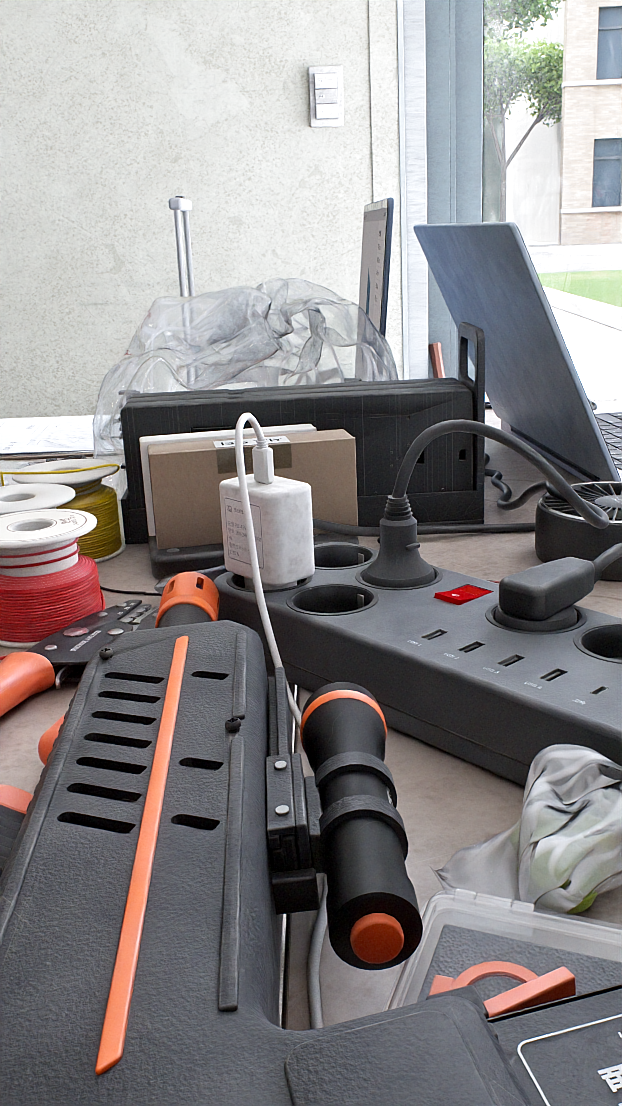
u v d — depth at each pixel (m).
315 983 0.301
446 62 2.280
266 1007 0.231
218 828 0.286
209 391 0.773
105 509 0.708
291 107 2.283
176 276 2.395
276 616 0.498
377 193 2.333
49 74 2.266
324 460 0.679
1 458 1.049
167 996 0.226
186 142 2.307
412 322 2.425
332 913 0.272
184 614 0.469
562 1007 0.224
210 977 0.230
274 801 0.312
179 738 0.337
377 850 0.288
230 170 2.324
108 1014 0.221
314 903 0.302
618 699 0.386
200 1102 0.198
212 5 2.222
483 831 0.378
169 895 0.260
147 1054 0.211
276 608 0.498
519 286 0.759
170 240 2.371
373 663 0.452
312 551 0.524
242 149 2.310
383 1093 0.194
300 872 0.302
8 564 0.567
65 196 2.343
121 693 0.376
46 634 0.568
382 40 2.238
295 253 2.377
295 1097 0.195
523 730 0.395
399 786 0.411
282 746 0.351
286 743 0.352
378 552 0.571
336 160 2.316
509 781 0.410
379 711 0.372
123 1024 0.218
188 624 0.433
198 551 0.669
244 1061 0.206
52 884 0.269
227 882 0.260
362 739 0.349
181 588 0.497
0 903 0.263
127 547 0.740
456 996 0.218
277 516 0.503
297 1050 0.206
